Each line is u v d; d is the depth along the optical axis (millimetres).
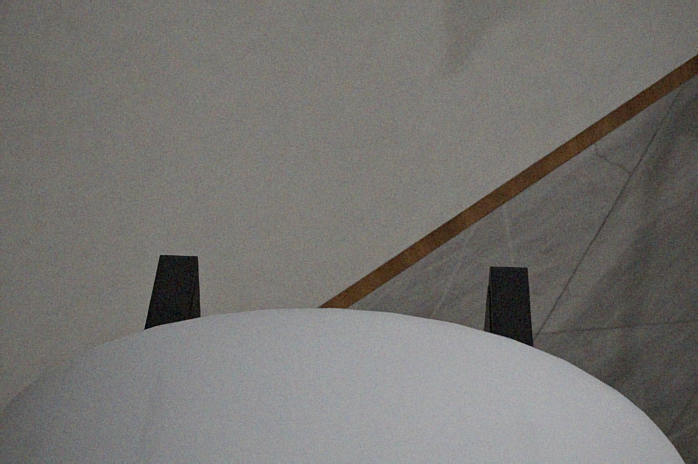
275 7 437
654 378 2691
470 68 491
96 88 424
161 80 434
